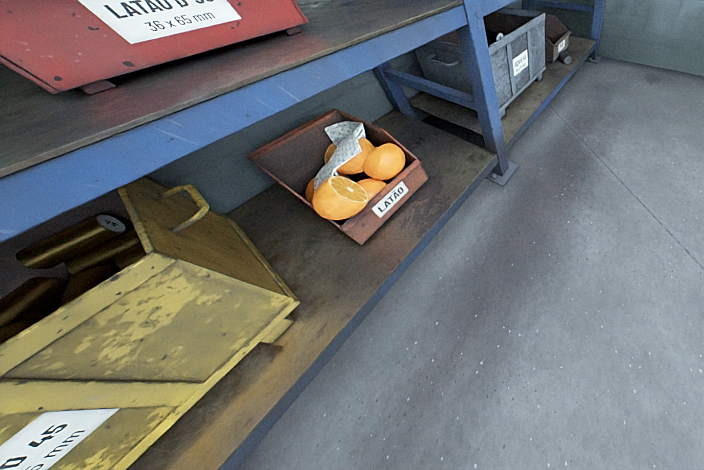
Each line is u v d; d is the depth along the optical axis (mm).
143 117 213
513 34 834
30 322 353
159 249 309
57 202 193
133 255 411
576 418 463
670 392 485
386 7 459
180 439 373
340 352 546
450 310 598
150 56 260
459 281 645
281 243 599
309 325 475
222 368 395
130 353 308
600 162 937
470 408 477
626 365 515
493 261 680
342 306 496
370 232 590
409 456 437
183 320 341
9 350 238
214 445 368
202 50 288
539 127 1104
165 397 346
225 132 260
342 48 328
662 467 420
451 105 1021
